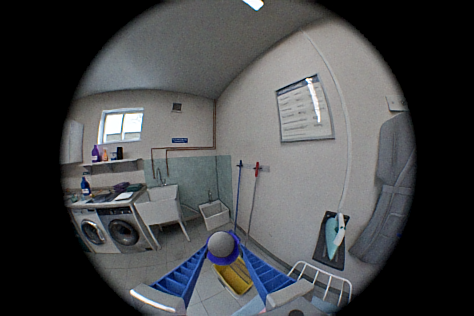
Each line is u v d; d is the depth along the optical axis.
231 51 0.558
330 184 0.360
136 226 0.486
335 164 0.336
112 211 0.303
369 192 0.152
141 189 0.801
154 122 0.987
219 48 0.501
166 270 0.380
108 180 0.495
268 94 0.657
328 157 0.370
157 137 1.057
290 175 0.596
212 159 1.722
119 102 0.480
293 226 0.551
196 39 0.331
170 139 1.202
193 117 1.408
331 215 0.315
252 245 0.937
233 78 1.044
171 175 1.244
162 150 1.133
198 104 1.426
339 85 0.204
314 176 0.448
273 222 0.725
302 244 0.454
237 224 1.310
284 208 0.636
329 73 0.222
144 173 0.945
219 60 0.680
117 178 0.620
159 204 0.704
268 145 0.745
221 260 0.079
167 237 0.876
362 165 0.199
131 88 0.541
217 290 0.319
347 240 0.187
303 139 0.476
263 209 0.834
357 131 0.205
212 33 0.301
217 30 0.276
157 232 0.853
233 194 1.323
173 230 1.062
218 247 0.080
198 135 1.511
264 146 0.783
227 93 1.257
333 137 0.319
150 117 0.926
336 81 0.207
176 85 0.959
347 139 0.260
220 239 0.090
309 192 0.474
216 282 0.408
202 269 0.539
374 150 0.133
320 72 0.265
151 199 0.924
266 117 0.723
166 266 0.429
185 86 1.049
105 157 0.421
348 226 0.216
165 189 1.087
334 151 0.336
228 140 1.318
